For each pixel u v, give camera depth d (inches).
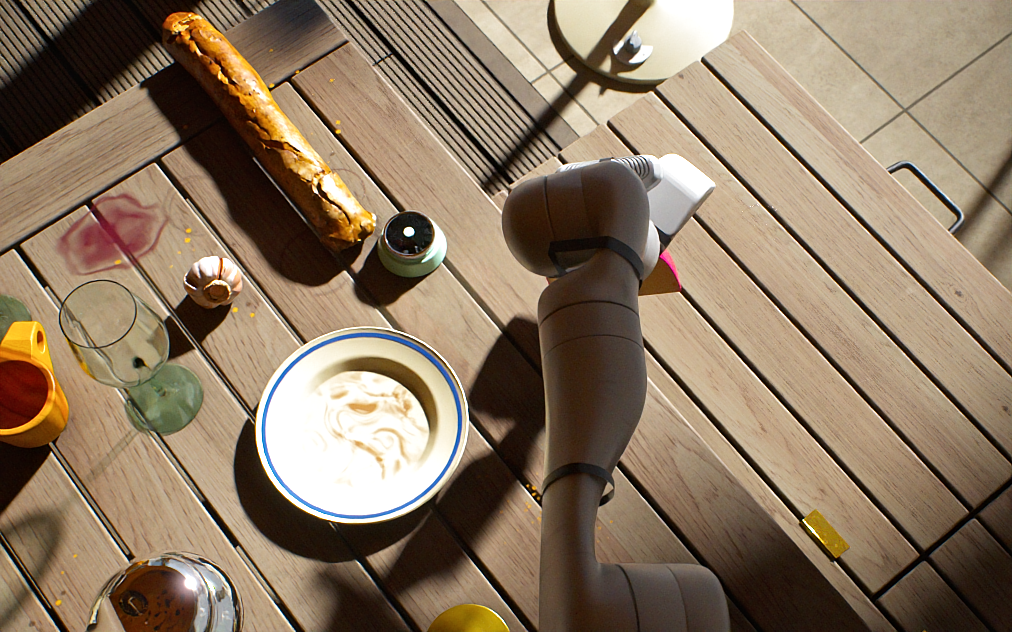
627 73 88.25
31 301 49.29
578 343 32.58
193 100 52.78
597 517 47.02
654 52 88.57
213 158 51.87
